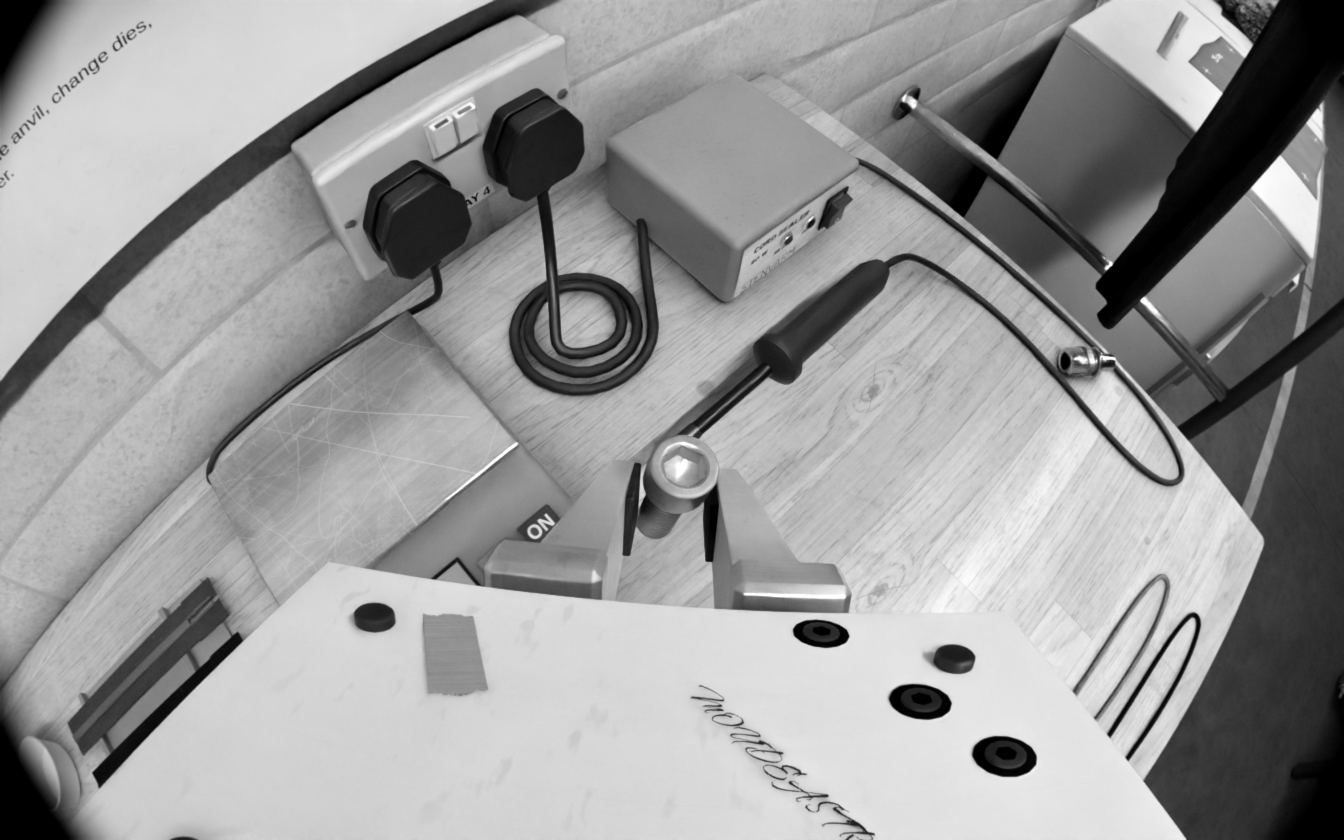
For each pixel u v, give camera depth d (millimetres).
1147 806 52
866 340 454
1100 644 374
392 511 337
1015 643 93
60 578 314
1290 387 1565
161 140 206
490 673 80
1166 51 789
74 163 173
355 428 354
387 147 289
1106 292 588
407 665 78
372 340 377
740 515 159
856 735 72
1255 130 354
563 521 145
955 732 72
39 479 262
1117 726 346
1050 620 380
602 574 112
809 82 633
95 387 272
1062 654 371
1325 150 788
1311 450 1477
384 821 51
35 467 255
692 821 57
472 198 362
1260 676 1188
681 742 70
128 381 293
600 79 430
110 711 294
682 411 425
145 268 260
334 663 75
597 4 370
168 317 294
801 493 408
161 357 307
